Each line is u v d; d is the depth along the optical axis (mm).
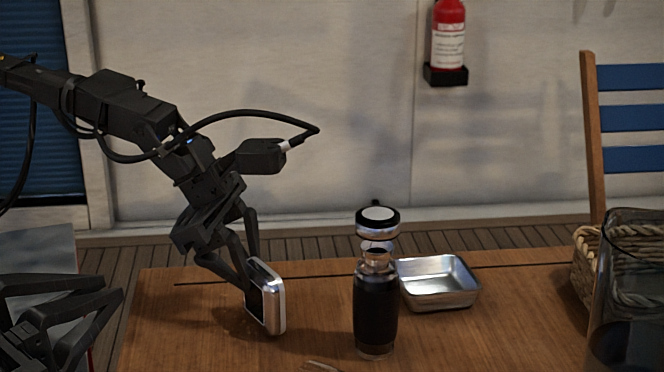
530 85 2826
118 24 2586
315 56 2699
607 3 2739
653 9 2765
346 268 1045
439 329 914
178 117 877
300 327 918
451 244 2692
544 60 2795
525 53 2777
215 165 859
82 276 597
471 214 2911
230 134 2776
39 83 866
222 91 2712
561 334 905
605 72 1617
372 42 2702
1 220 2723
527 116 2872
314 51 2692
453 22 2575
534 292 989
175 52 2642
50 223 2747
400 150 2870
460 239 2726
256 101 2739
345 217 2879
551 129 2903
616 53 2814
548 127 2899
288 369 845
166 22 2600
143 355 869
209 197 869
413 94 2791
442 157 2899
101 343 2165
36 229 1372
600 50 2803
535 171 2964
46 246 1315
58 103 867
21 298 1165
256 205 2894
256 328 916
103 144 846
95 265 2562
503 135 2892
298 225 2830
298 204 2910
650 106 1622
